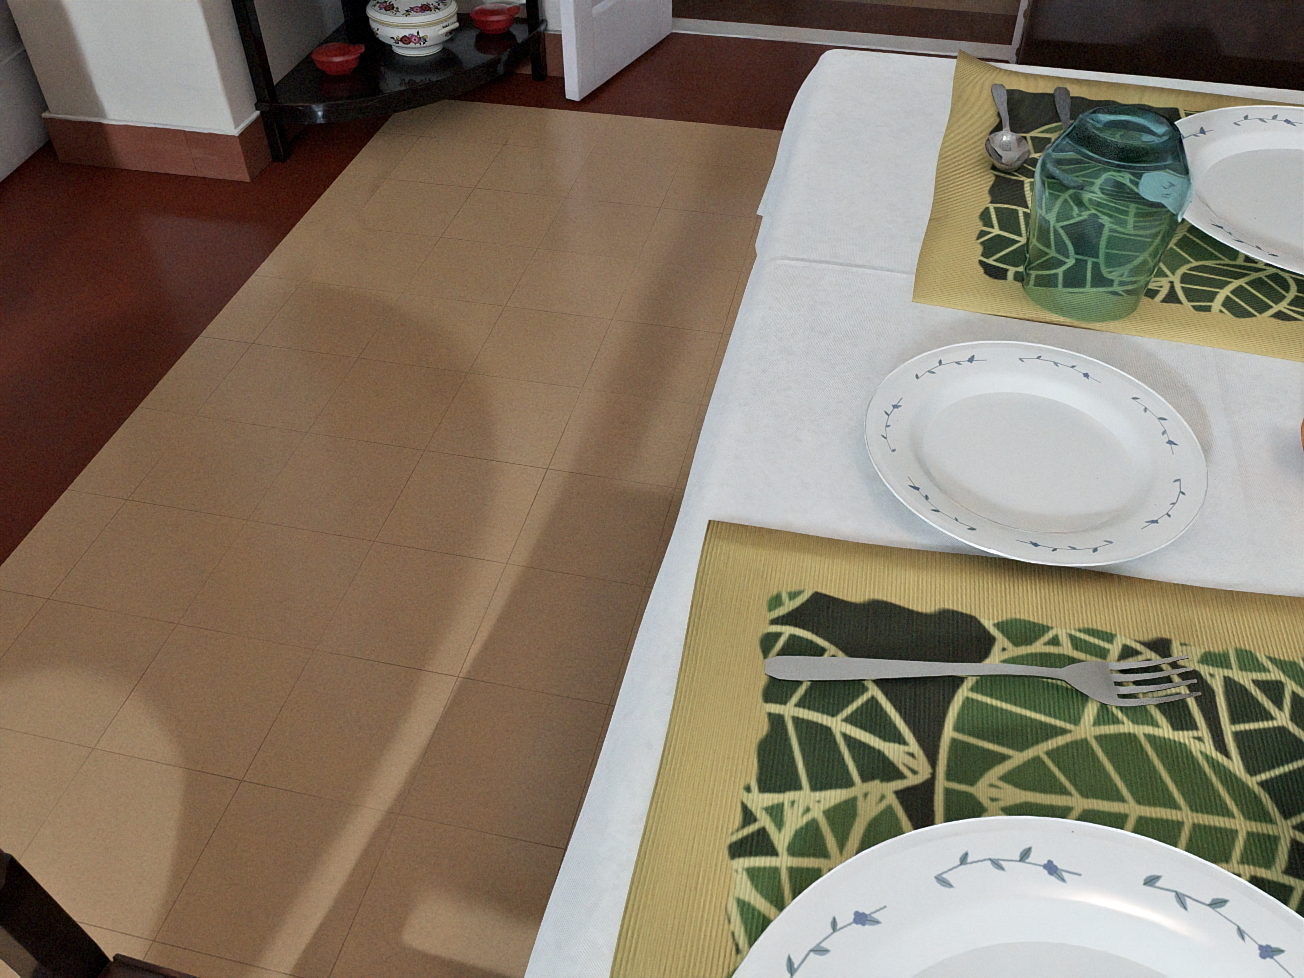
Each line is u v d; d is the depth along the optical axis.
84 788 1.325
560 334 1.981
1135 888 0.412
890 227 0.788
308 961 1.174
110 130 2.381
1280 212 0.787
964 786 0.462
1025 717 0.487
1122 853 0.419
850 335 0.695
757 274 0.768
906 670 0.499
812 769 0.469
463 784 1.327
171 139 2.362
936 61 0.994
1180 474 0.579
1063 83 0.954
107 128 2.379
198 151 2.368
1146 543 0.542
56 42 2.273
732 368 0.686
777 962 0.391
